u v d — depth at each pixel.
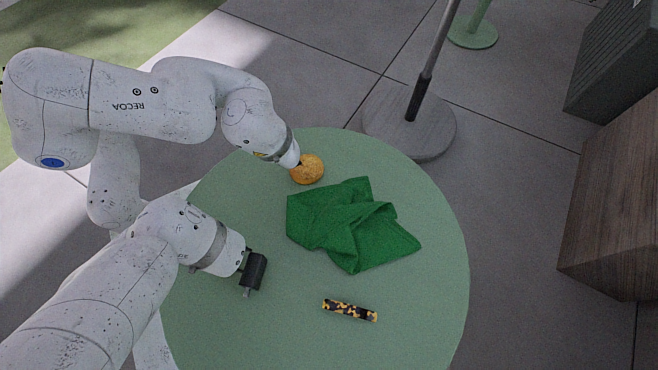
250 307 0.501
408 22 2.048
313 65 1.837
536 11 2.106
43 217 1.346
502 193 1.399
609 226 1.057
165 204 0.363
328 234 0.540
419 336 0.478
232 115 0.397
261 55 1.885
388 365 0.459
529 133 1.572
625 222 0.996
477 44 1.901
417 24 2.037
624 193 1.069
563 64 1.835
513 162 1.483
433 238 0.559
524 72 1.801
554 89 1.730
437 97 1.608
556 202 1.375
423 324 0.487
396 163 0.641
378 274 0.526
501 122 1.610
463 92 1.721
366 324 0.487
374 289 0.514
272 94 1.718
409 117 1.497
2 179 1.445
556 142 1.543
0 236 1.303
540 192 1.401
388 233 0.554
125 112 0.318
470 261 1.243
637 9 1.392
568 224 1.299
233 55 1.886
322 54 1.888
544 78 1.775
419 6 2.141
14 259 1.253
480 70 1.811
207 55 1.886
